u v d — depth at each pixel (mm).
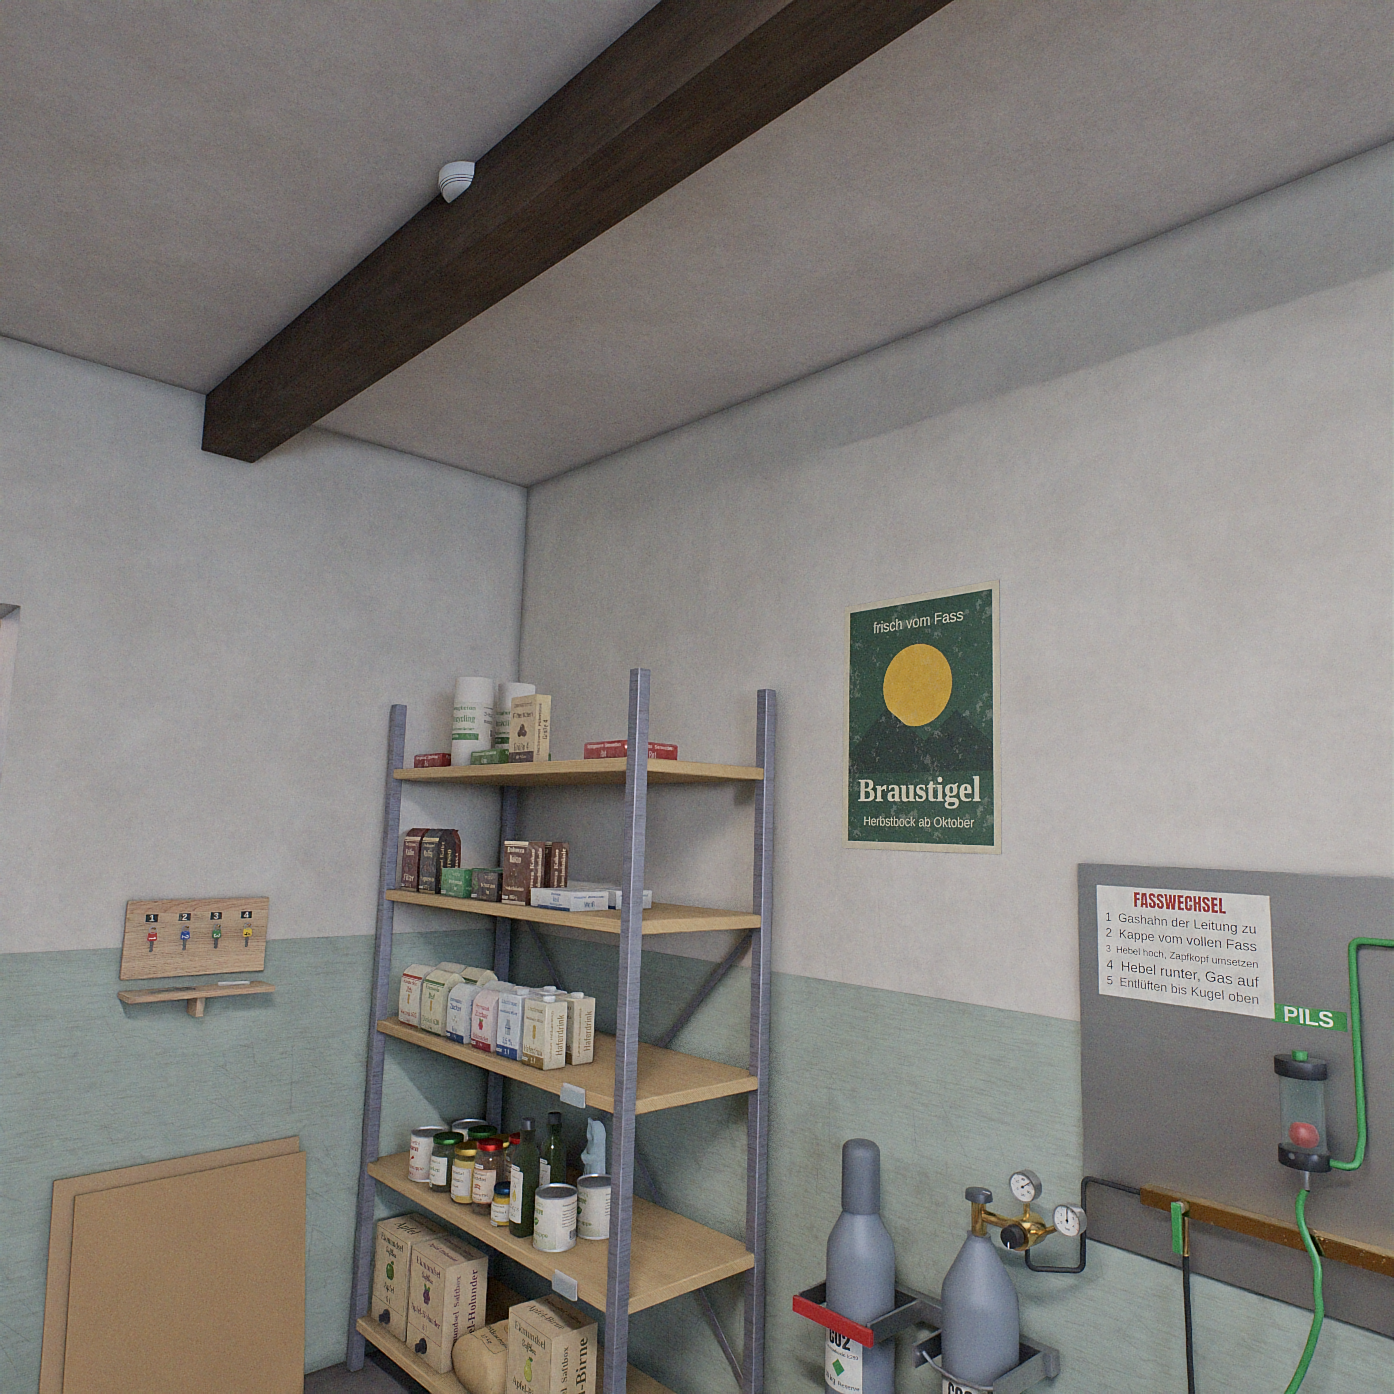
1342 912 1666
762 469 2775
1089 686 2032
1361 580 1707
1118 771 1971
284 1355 2772
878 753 2390
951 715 2256
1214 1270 1750
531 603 3543
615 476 3262
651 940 2905
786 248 2103
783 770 2604
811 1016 2454
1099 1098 1921
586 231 1784
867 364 2541
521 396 2863
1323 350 1787
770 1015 2548
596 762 2401
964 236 2045
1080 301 2135
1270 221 1875
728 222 2020
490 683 2990
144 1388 2551
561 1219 2423
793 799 2570
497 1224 2567
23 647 2581
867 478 2503
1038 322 2202
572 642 3340
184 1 1519
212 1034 2812
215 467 2925
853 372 2572
